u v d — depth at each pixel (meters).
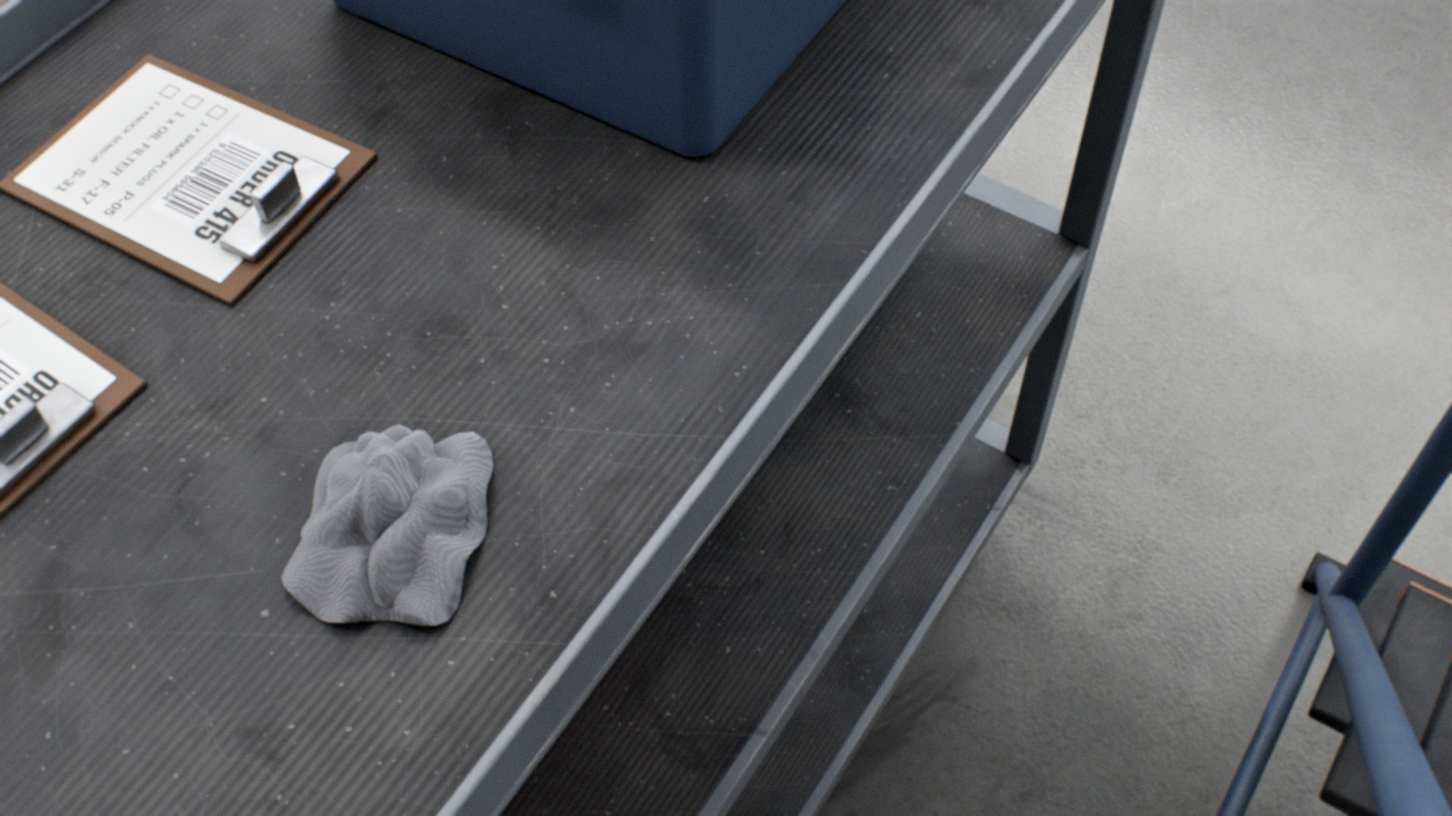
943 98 0.816
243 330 0.725
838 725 1.299
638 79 0.757
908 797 1.464
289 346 0.718
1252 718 1.508
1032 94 0.821
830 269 0.743
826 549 1.038
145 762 0.591
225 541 0.653
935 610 1.367
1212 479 1.682
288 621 0.629
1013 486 1.447
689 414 0.691
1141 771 1.476
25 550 0.651
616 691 0.976
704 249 0.752
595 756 0.949
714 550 1.039
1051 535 1.641
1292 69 2.093
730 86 0.765
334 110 0.817
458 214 0.769
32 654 0.621
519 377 0.705
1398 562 1.332
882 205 0.769
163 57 0.847
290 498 0.666
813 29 0.833
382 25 0.854
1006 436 1.482
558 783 0.938
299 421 0.692
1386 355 1.785
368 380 0.705
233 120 0.807
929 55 0.838
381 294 0.737
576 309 0.730
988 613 1.585
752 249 0.752
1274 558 1.619
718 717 0.964
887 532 1.046
